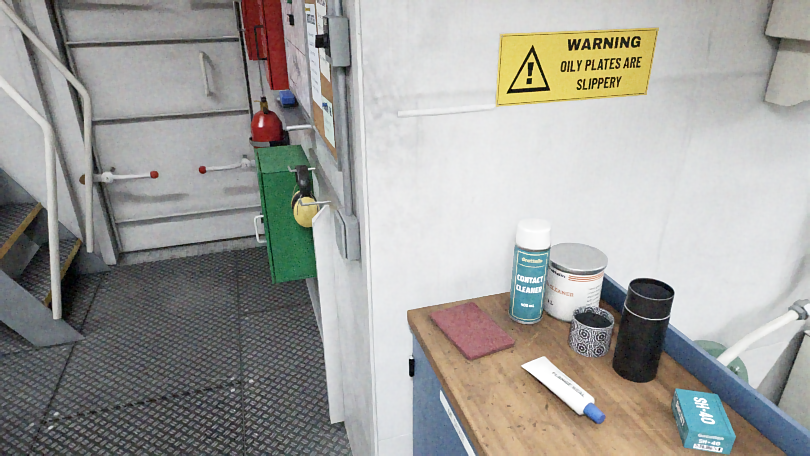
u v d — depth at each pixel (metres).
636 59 1.044
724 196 1.271
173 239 3.169
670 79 1.089
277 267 1.971
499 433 0.780
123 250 3.109
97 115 2.783
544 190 1.109
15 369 2.202
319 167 1.571
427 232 1.066
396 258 1.070
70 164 2.734
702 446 0.745
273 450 1.814
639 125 1.113
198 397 2.046
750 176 1.269
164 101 2.850
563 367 0.910
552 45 0.979
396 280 1.091
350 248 1.131
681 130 1.151
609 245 1.226
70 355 2.291
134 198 3.008
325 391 2.071
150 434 1.882
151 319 2.518
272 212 1.878
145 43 2.714
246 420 1.938
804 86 1.090
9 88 1.903
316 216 1.554
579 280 0.986
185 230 3.169
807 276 1.495
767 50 1.131
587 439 0.768
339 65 0.973
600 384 0.872
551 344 0.967
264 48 2.160
